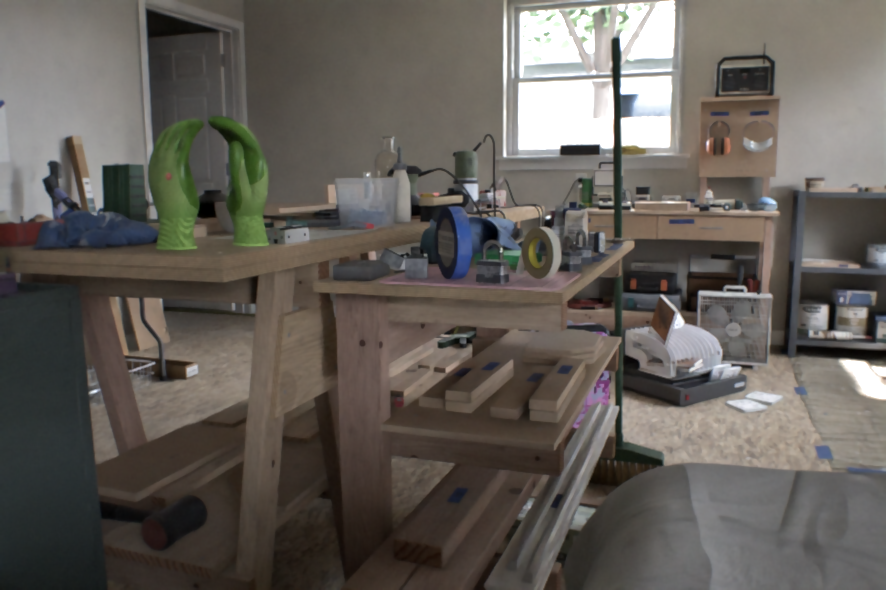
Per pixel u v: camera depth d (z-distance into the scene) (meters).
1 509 0.956
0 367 0.947
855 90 4.026
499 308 1.250
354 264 1.261
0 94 3.492
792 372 3.727
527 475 1.620
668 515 0.647
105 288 1.545
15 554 0.979
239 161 1.164
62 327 1.039
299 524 2.111
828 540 0.602
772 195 4.256
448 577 1.201
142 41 4.336
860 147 4.060
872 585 0.525
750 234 3.834
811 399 3.258
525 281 1.199
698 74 4.296
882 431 2.821
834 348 4.247
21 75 3.595
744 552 0.586
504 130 4.763
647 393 3.322
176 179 1.153
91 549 1.106
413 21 4.843
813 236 4.213
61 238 1.233
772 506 0.664
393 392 2.259
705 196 4.272
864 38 3.972
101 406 3.237
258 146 1.192
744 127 4.126
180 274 1.089
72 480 1.067
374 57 4.974
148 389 3.506
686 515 0.647
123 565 1.341
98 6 4.024
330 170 5.214
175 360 3.791
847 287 4.190
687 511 0.654
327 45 5.080
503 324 1.251
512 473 1.632
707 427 2.912
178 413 3.138
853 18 3.976
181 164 1.152
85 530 1.094
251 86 5.333
